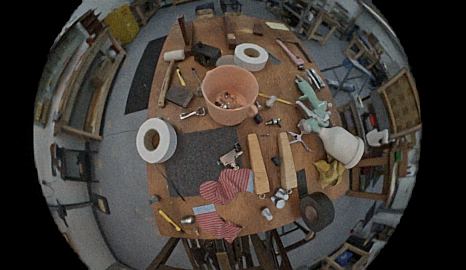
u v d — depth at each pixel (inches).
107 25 30.84
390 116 15.33
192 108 16.92
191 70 18.71
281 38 21.46
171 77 18.36
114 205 35.63
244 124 16.47
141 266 23.99
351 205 36.38
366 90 61.41
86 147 39.78
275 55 20.29
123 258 22.69
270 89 18.02
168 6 90.91
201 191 13.95
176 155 15.07
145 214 36.79
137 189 39.61
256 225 13.00
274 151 15.63
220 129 16.07
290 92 18.05
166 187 14.09
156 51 59.14
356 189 32.13
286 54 20.65
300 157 15.44
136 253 27.81
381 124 22.32
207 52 15.05
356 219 32.01
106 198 35.90
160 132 13.44
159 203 13.41
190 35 19.58
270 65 19.42
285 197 11.72
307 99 16.68
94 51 25.51
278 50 20.84
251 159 14.16
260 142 15.90
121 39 57.08
